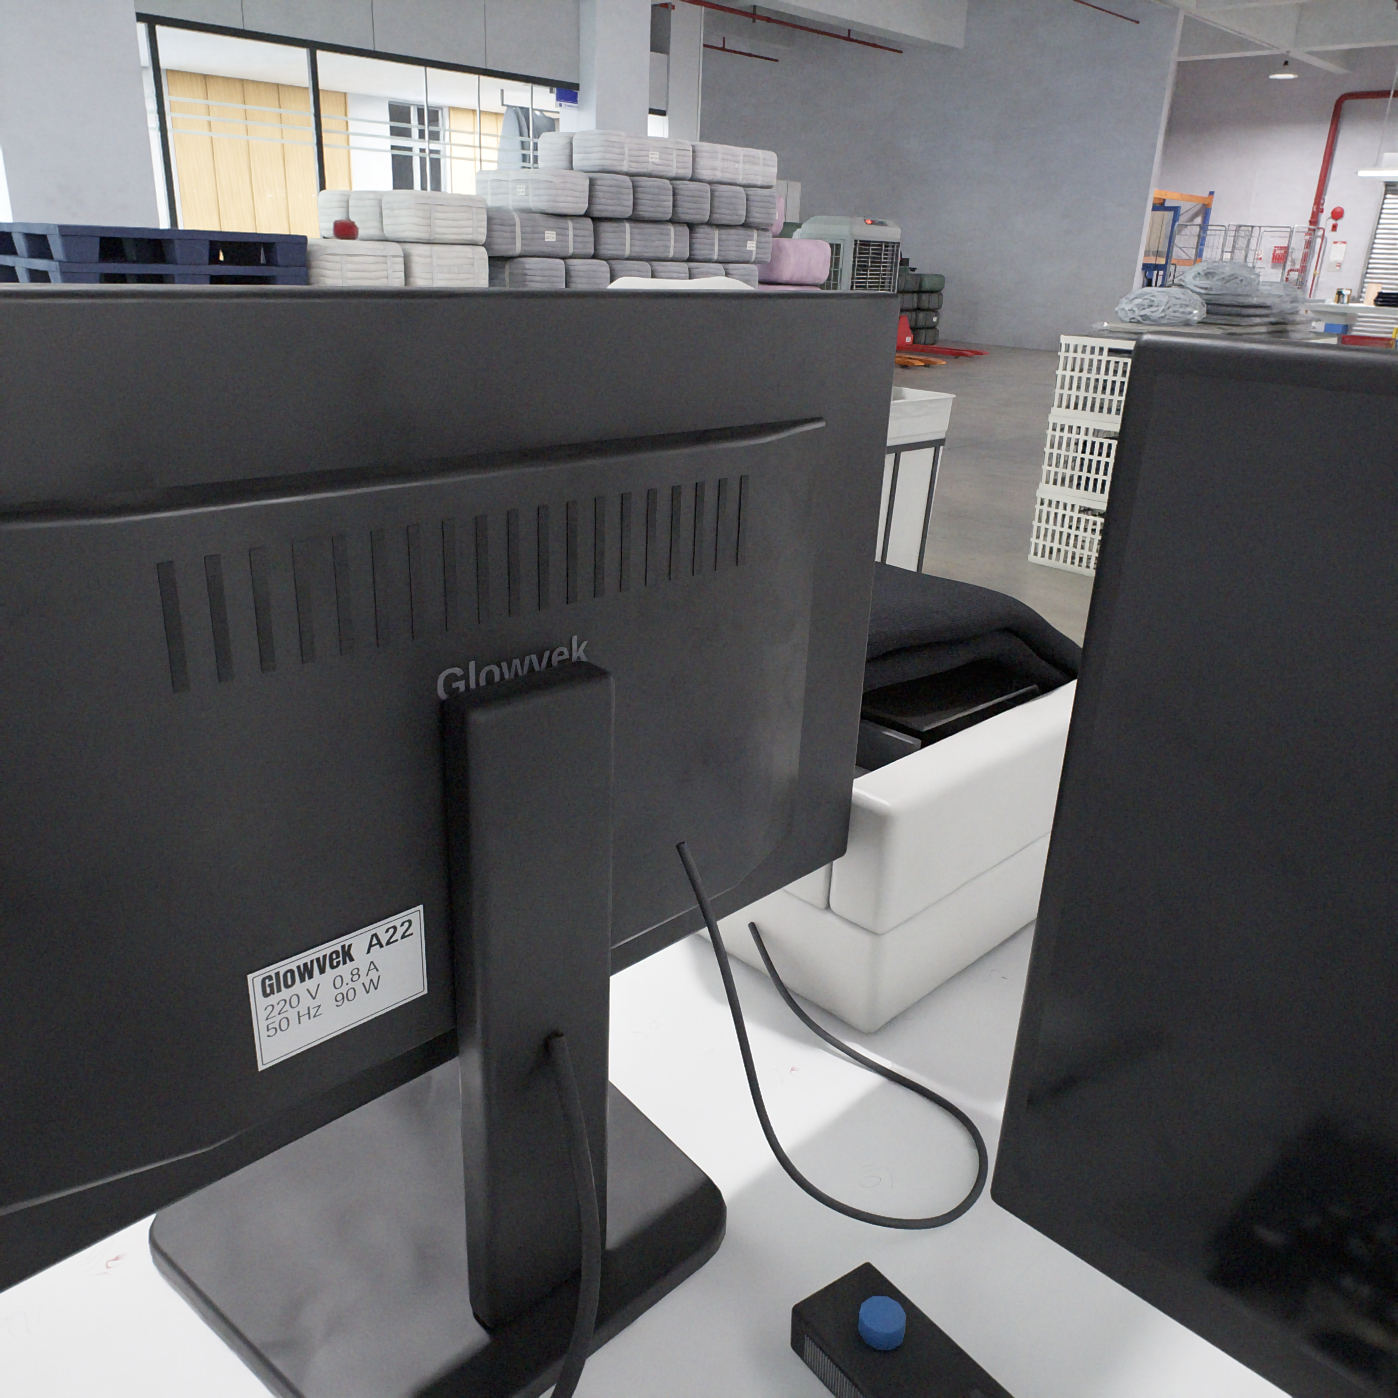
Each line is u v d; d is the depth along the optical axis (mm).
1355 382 253
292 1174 520
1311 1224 305
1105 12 14613
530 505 368
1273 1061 302
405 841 371
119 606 287
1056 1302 487
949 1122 586
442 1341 444
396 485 332
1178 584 291
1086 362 4374
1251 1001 302
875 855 597
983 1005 678
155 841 312
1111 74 14734
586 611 398
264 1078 358
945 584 758
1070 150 15324
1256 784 288
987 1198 539
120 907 313
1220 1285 329
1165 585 293
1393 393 249
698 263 7358
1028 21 15327
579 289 385
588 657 405
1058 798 331
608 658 412
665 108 14103
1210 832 300
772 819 531
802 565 499
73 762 295
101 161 5722
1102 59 14770
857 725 574
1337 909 281
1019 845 699
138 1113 336
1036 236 15926
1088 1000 338
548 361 379
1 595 274
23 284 274
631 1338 463
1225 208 19706
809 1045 638
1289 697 278
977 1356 461
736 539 443
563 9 11686
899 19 14982
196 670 305
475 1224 434
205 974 333
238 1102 354
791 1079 611
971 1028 658
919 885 622
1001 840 679
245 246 5623
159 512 288
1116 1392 449
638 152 6821
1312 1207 304
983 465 6937
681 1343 461
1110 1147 344
